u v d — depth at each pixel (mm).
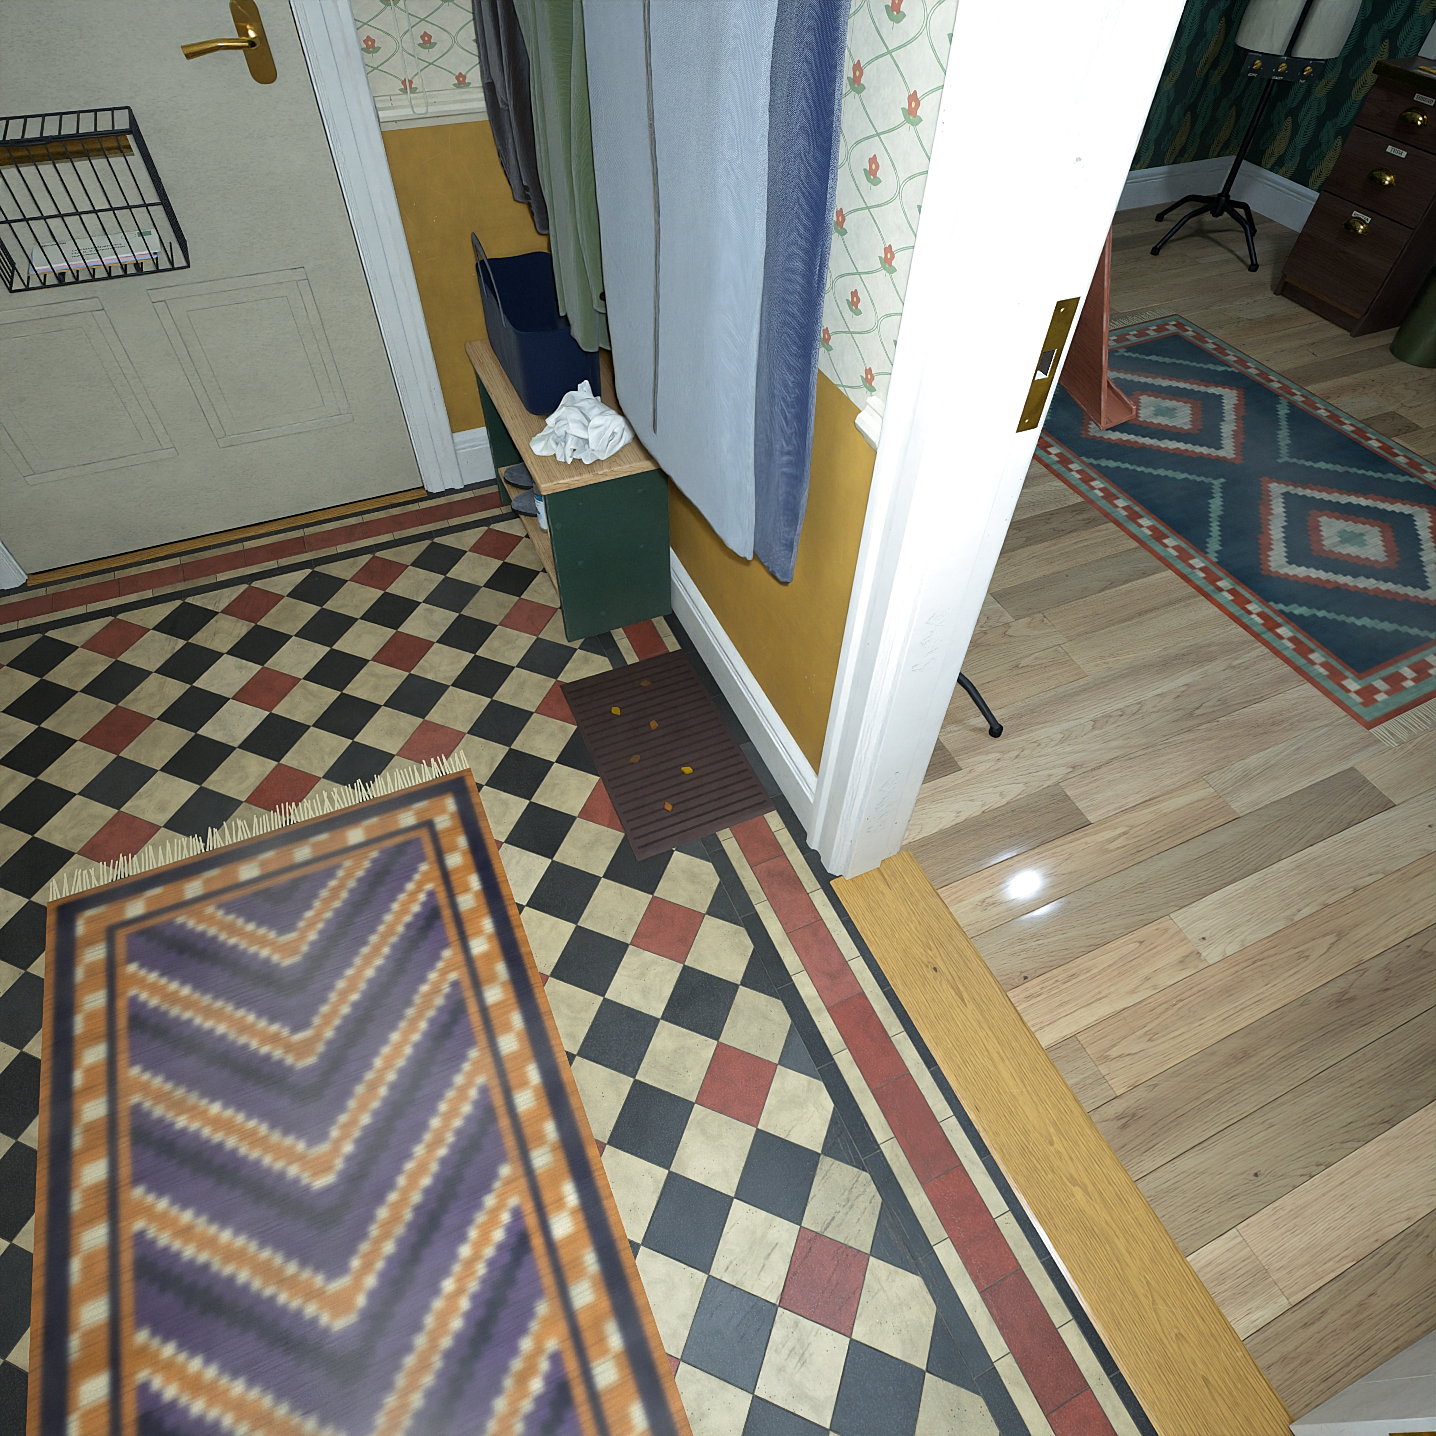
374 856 1687
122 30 1567
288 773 1813
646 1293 1248
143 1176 1321
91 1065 1423
